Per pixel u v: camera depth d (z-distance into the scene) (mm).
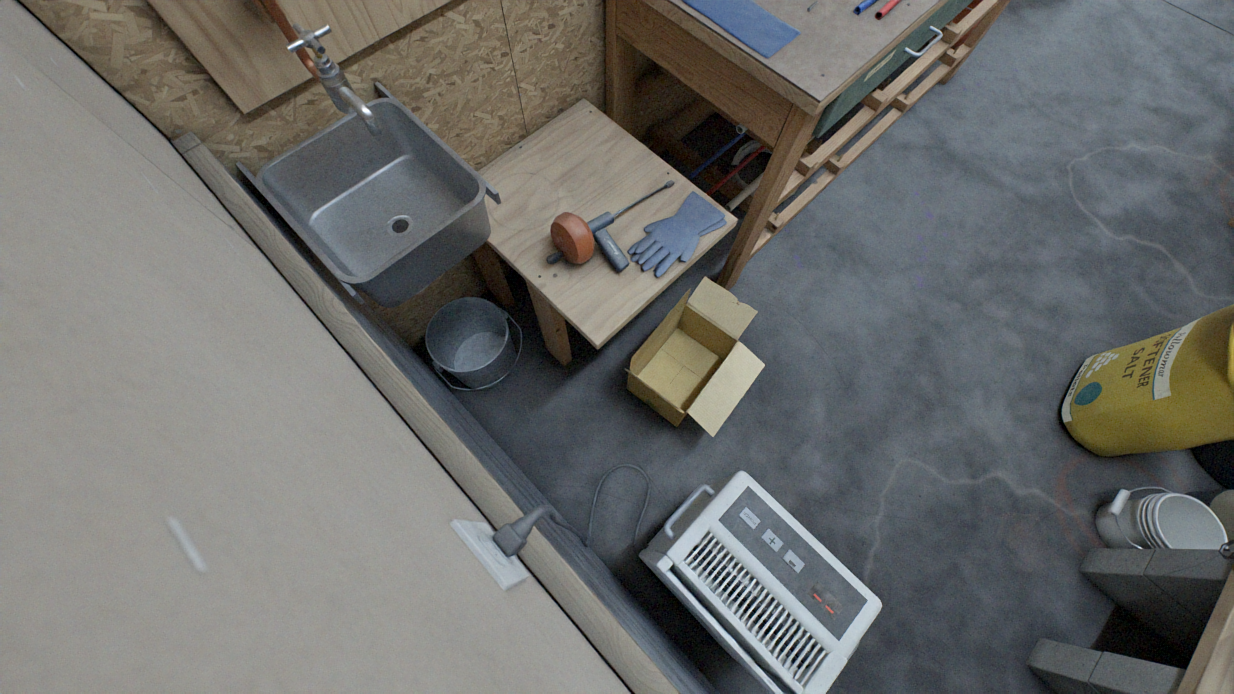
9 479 105
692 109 1851
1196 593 1178
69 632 92
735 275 1650
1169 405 1298
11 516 99
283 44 756
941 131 2086
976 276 1815
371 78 912
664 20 1096
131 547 118
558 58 1218
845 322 1728
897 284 1793
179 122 744
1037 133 2096
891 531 1467
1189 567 1178
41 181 237
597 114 1364
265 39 735
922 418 1602
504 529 455
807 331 1711
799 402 1612
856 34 1000
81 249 217
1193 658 1019
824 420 1591
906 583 1414
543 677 301
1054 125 2117
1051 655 1297
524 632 340
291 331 449
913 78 1555
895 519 1480
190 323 258
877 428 1586
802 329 1713
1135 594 1327
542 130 1337
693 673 1012
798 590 876
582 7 1162
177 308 259
